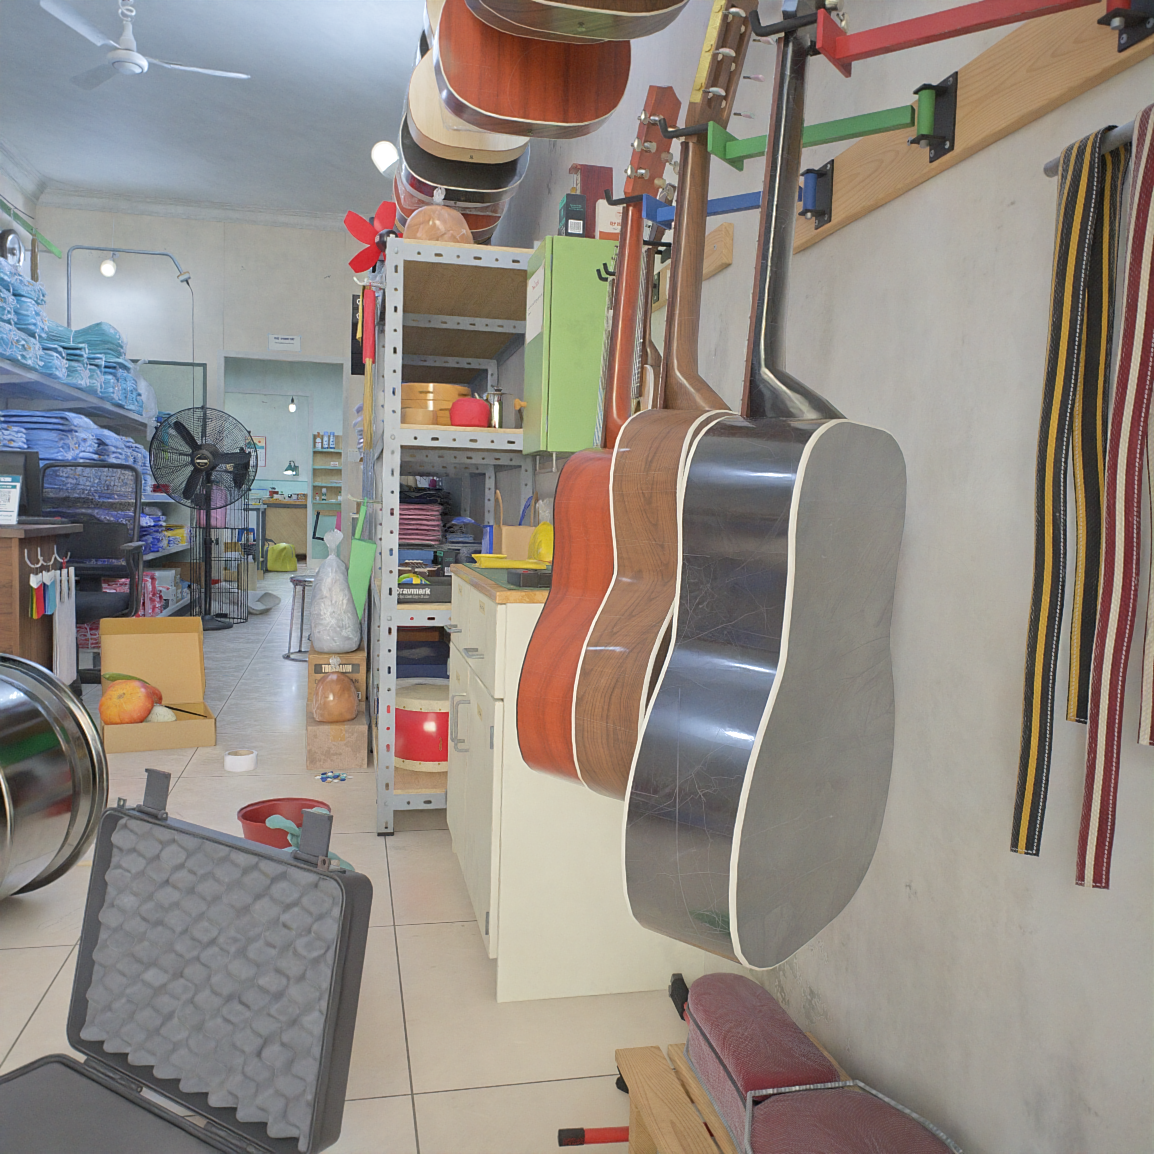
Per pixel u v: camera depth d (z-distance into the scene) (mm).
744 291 1688
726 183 1778
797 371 1483
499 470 4325
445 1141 1359
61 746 2002
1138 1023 830
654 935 1797
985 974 1029
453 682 2376
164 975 1296
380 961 1888
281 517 14079
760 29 952
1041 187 963
